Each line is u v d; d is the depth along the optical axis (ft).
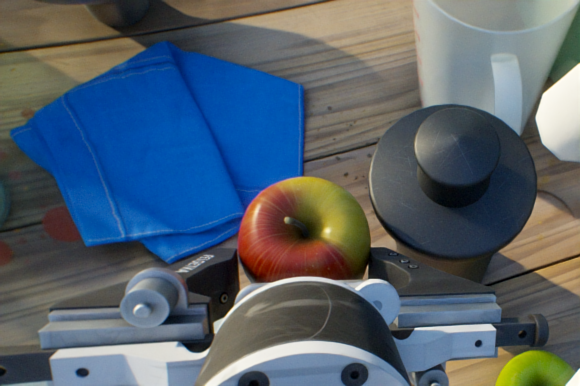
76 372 0.502
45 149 1.323
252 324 0.417
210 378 0.362
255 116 1.445
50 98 1.441
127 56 1.495
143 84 1.400
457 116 0.822
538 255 1.394
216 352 0.410
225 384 0.341
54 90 1.449
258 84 1.451
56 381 0.498
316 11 1.584
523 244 1.401
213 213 1.332
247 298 0.495
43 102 1.437
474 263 1.032
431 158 0.798
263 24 1.558
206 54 1.515
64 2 1.276
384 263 0.788
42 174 1.378
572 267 1.390
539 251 1.398
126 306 0.505
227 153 1.409
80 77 1.466
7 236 1.326
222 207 1.330
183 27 1.541
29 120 1.359
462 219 0.875
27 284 1.294
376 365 0.368
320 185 0.781
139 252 1.332
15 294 1.286
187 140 1.394
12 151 1.391
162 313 0.515
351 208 0.790
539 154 1.487
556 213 1.435
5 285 1.291
